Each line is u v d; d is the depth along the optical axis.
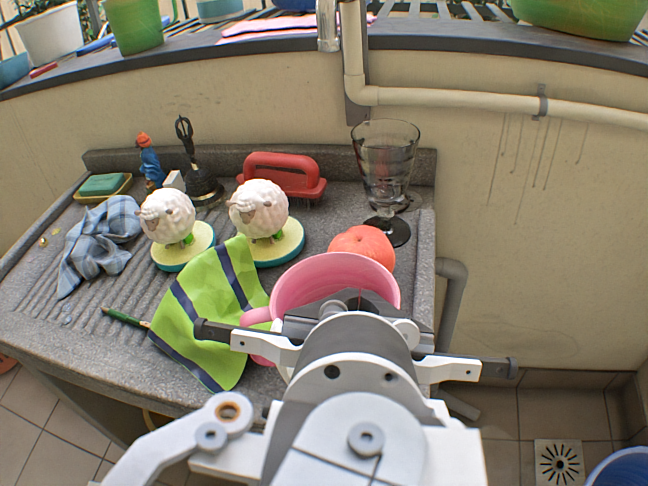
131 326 0.472
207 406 0.094
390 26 0.547
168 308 0.423
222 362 0.410
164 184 0.645
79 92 0.676
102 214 0.600
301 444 0.077
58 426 1.043
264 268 0.535
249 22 0.624
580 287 0.763
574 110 0.486
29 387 1.152
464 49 0.497
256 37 0.555
